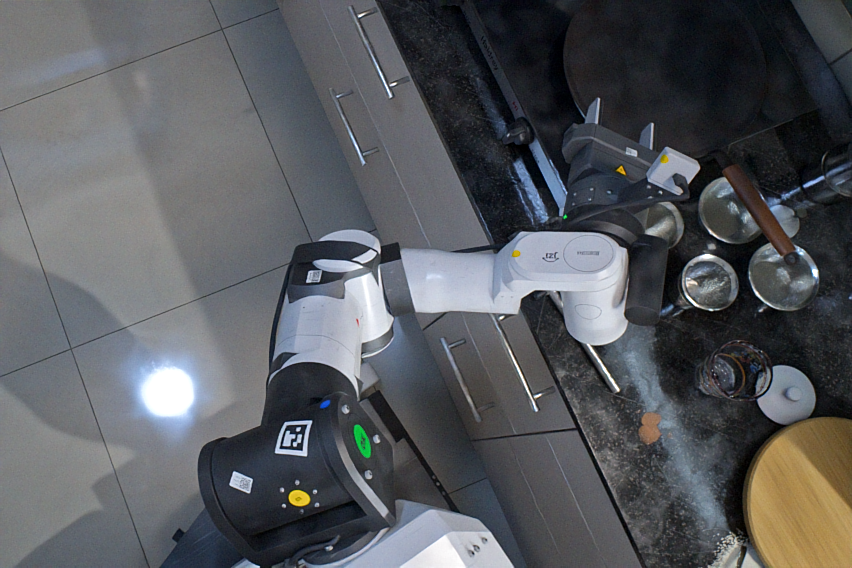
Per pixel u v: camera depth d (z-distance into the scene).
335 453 0.864
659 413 1.417
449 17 1.566
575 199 1.121
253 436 0.921
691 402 1.421
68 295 2.322
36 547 2.184
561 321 1.449
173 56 2.470
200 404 2.262
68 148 2.410
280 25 2.492
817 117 1.528
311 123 2.429
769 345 1.442
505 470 1.956
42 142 2.414
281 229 2.363
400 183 1.912
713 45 1.416
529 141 1.458
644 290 1.038
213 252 2.349
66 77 2.456
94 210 2.373
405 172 1.848
